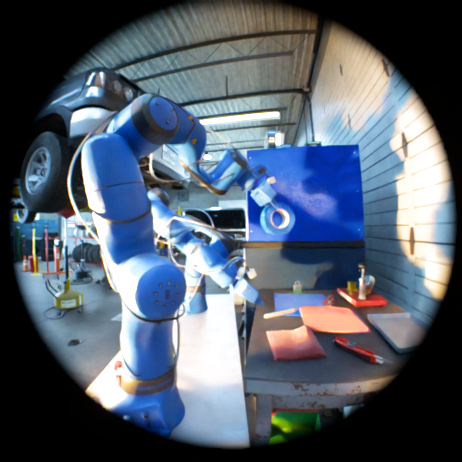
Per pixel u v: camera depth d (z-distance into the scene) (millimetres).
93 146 319
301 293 985
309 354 468
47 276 4508
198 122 530
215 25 2815
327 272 1090
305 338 538
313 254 1108
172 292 315
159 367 361
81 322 2301
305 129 4530
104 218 327
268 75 4045
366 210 1705
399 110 1097
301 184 1134
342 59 1884
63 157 1531
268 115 4591
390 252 1329
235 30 2925
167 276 317
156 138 373
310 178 1125
